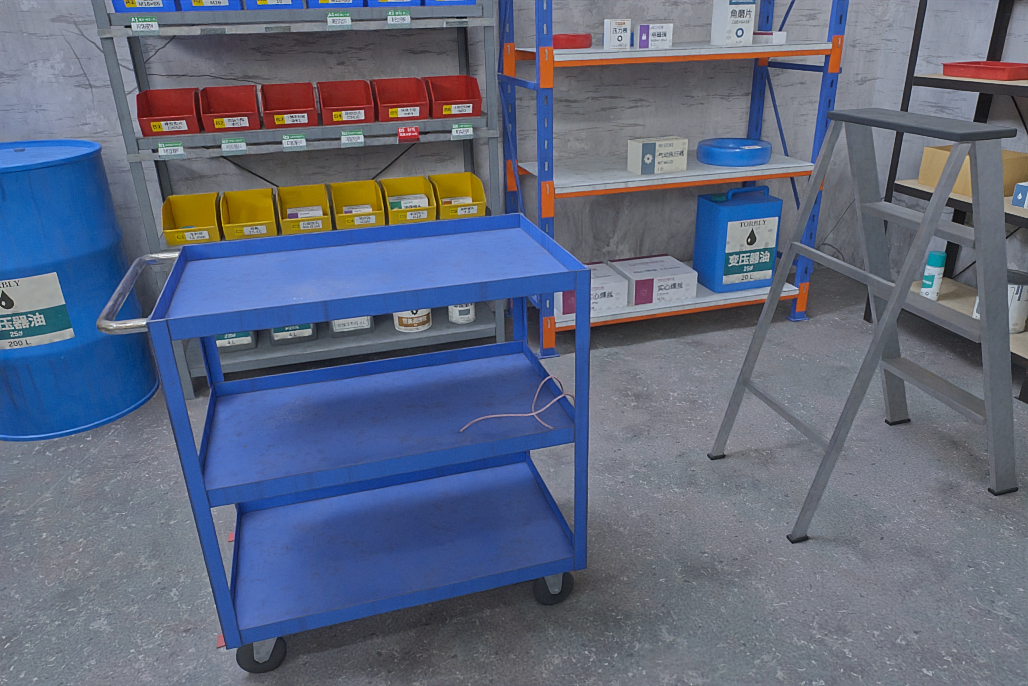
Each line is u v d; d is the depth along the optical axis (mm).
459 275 1442
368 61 2844
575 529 1574
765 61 3216
